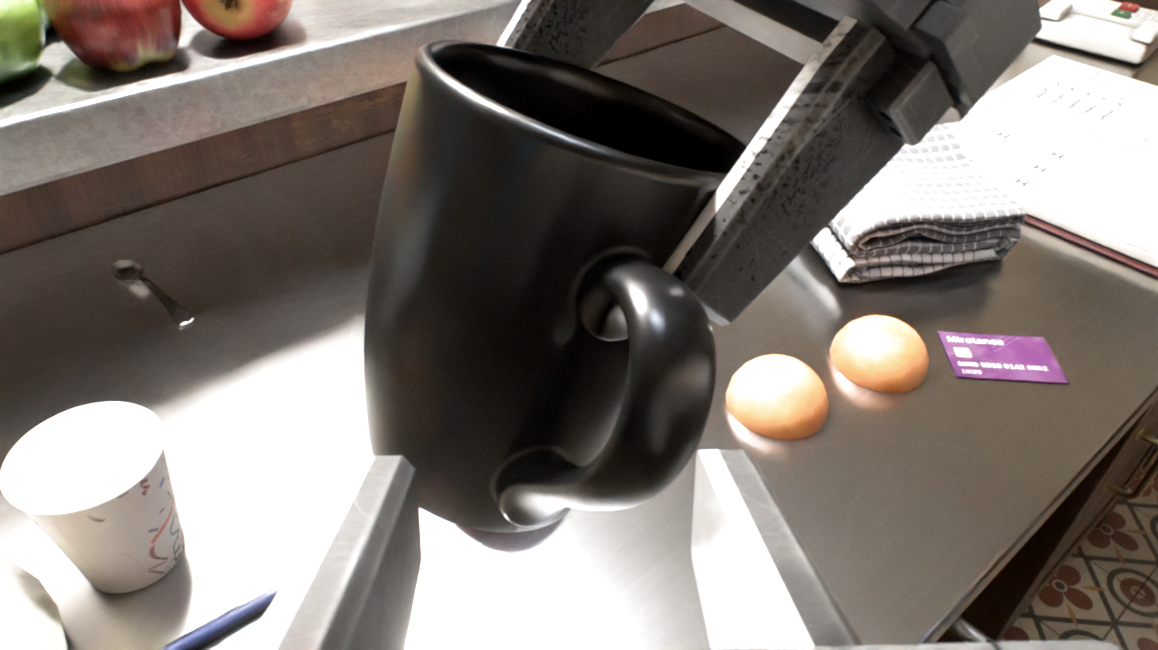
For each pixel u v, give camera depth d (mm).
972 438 588
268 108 572
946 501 543
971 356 654
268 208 790
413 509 124
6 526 505
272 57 558
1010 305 709
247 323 659
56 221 739
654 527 520
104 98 502
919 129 159
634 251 162
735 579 102
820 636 82
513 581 487
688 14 1144
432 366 179
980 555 511
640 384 136
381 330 189
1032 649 64
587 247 160
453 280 169
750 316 686
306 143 861
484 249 163
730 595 105
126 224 761
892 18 145
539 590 483
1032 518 536
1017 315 699
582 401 181
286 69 566
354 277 710
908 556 509
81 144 505
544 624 466
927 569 502
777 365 590
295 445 562
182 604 469
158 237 747
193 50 572
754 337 666
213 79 538
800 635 82
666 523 523
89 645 448
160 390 599
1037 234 797
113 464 488
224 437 566
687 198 161
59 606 466
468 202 162
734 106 997
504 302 167
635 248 162
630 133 226
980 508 540
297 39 593
